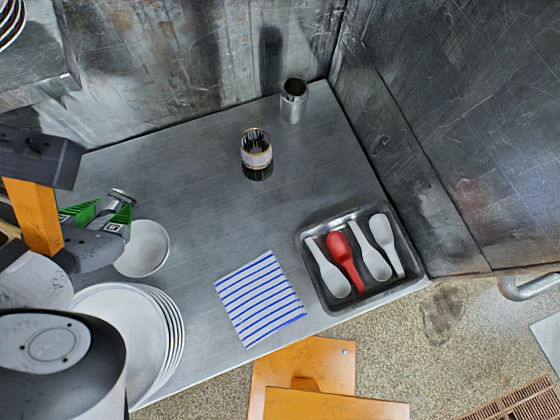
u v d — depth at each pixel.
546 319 1.444
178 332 0.552
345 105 0.808
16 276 0.271
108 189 0.744
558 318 1.446
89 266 0.361
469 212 0.508
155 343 0.540
